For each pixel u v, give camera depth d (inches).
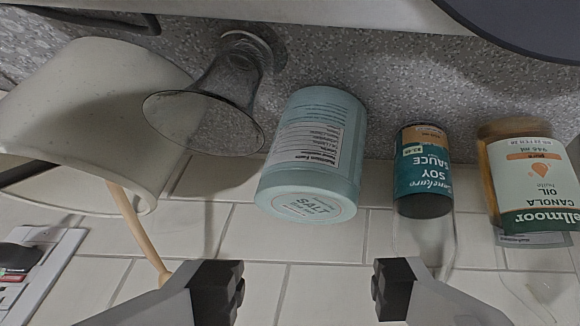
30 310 10.57
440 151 11.86
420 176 10.93
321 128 9.77
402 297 3.44
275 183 8.58
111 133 8.19
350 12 6.06
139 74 9.30
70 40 9.67
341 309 11.44
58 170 10.12
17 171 6.72
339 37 9.37
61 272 11.53
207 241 12.64
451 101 11.73
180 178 14.42
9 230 12.37
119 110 8.53
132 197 10.70
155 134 9.25
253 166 15.04
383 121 12.88
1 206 12.95
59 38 9.62
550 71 10.36
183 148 10.72
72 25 9.21
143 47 9.85
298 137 9.49
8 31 9.43
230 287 3.04
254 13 6.12
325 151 9.31
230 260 3.40
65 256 11.71
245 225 13.17
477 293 12.12
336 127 10.04
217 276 3.07
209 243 12.60
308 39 9.46
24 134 7.11
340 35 9.31
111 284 11.42
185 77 10.57
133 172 8.49
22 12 8.87
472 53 9.78
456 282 12.32
